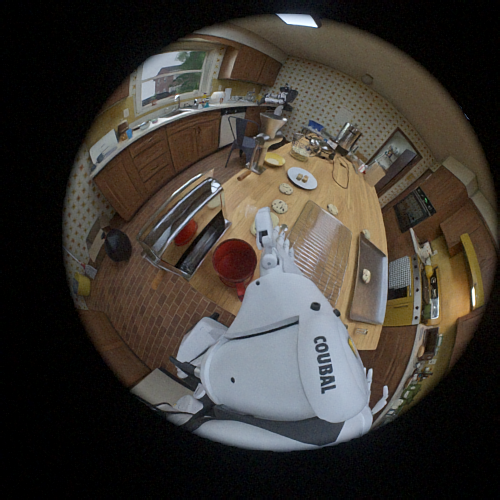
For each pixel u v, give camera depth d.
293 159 0.631
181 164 1.213
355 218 0.573
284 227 0.334
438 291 0.582
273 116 0.308
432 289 0.696
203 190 0.200
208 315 0.832
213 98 0.986
